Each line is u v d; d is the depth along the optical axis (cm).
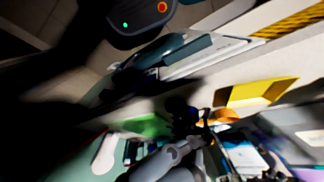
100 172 28.0
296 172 28.4
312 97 20.4
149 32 78.4
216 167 45.9
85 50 89.8
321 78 15.8
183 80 17.7
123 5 49.1
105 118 27.8
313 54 12.3
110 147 33.8
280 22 35.9
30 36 79.2
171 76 23.4
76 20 71.3
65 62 89.3
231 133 42.1
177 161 8.9
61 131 41.7
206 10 67.8
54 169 26.6
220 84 16.7
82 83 91.6
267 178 22.7
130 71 39.1
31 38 80.4
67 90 78.0
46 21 71.5
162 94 18.8
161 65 32.2
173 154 9.2
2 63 56.7
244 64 13.4
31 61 68.0
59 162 28.0
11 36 79.4
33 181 23.6
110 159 31.6
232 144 39.3
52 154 29.3
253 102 19.3
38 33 78.0
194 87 17.2
